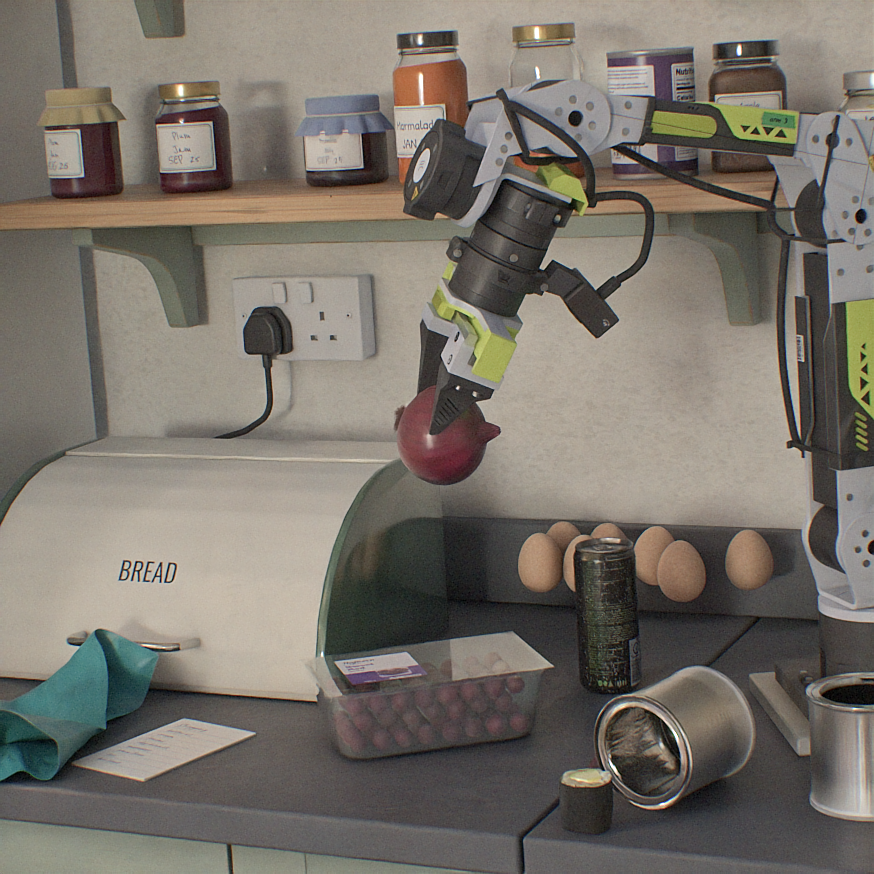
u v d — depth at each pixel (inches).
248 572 76.64
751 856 59.00
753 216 79.28
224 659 76.37
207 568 77.38
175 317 89.67
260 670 75.79
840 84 78.34
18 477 88.38
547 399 85.48
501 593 86.79
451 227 84.85
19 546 81.07
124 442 87.03
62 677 75.70
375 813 64.15
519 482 86.67
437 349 66.57
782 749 67.45
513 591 86.55
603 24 81.63
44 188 89.64
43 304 89.73
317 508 77.40
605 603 73.39
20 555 80.84
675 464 83.75
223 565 77.18
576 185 63.26
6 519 82.11
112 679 76.31
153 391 93.08
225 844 66.90
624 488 84.83
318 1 86.36
